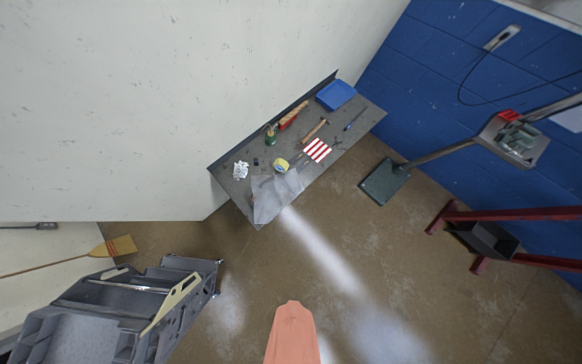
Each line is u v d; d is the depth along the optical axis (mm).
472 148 1285
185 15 336
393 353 1263
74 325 639
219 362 1310
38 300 923
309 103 1083
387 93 1518
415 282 1414
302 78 864
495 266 1414
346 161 1841
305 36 631
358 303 1389
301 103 1087
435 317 1322
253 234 1635
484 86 1033
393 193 1630
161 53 358
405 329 1309
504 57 905
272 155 968
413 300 1371
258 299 1444
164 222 1729
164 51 359
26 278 1033
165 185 757
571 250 1193
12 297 931
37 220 455
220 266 1553
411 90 1357
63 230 1429
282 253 1559
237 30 434
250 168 948
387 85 1474
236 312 1420
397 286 1412
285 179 911
